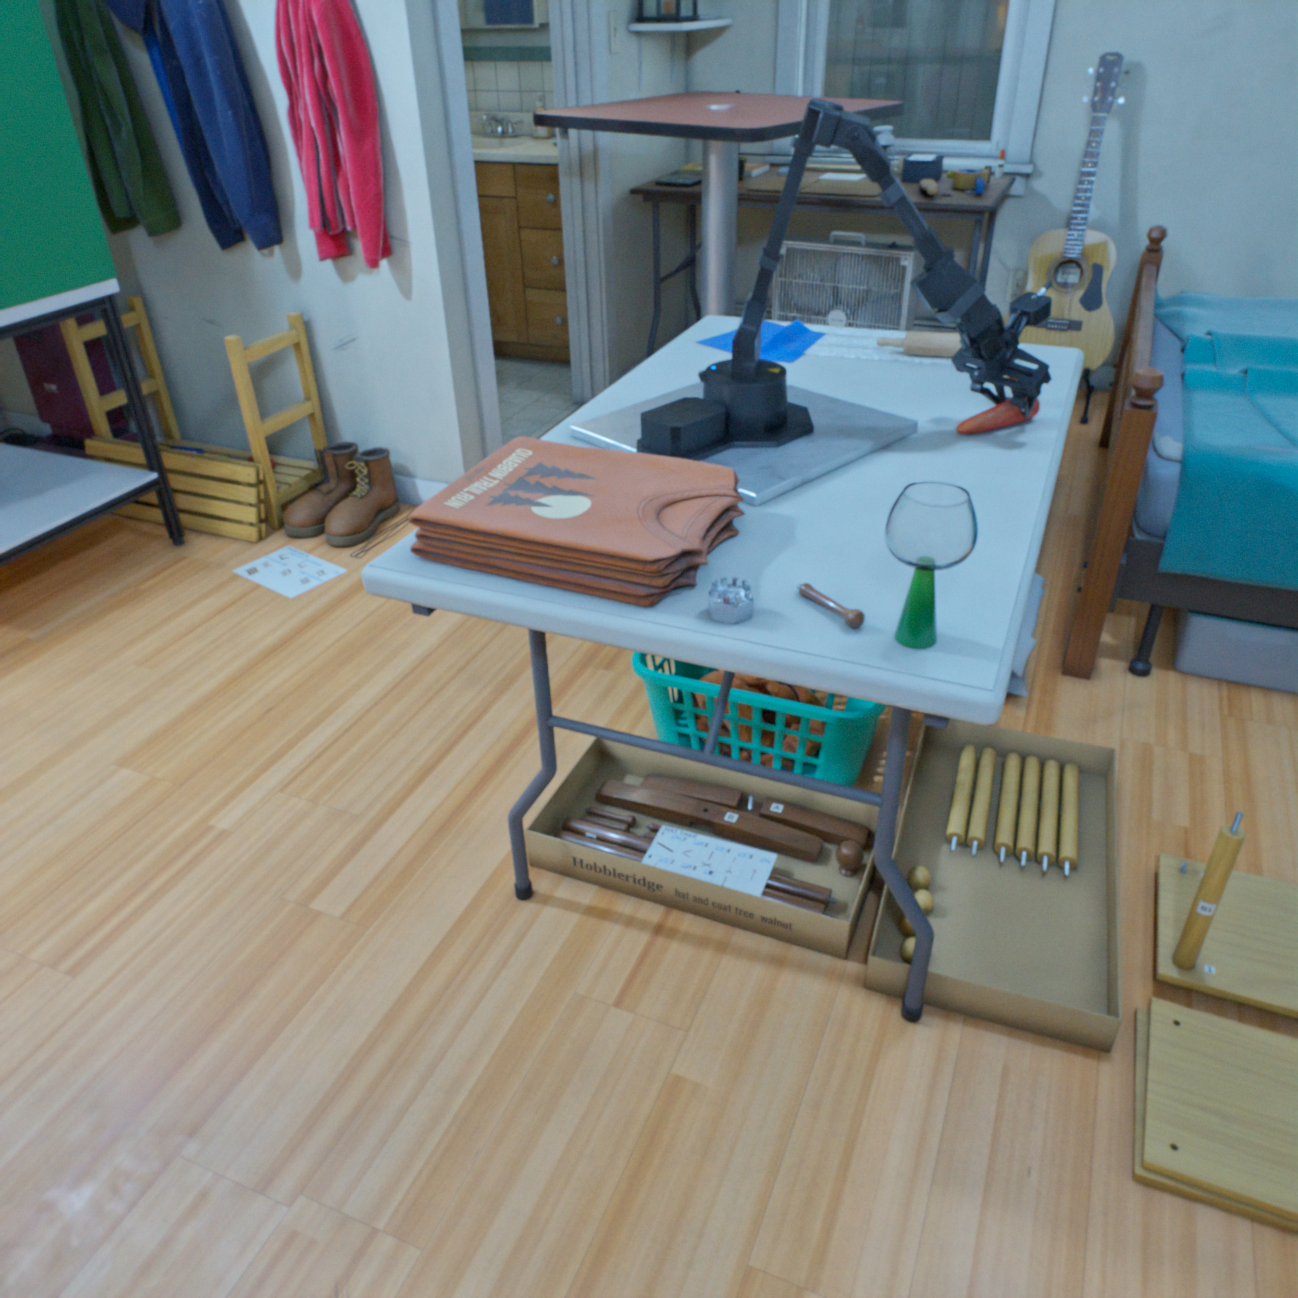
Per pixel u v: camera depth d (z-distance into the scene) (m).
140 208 2.882
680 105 2.902
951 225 3.872
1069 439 3.523
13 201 2.312
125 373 2.693
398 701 2.298
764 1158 1.388
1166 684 2.296
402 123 2.572
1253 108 3.349
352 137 2.533
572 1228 1.314
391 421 3.063
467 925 1.744
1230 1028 1.507
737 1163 1.383
